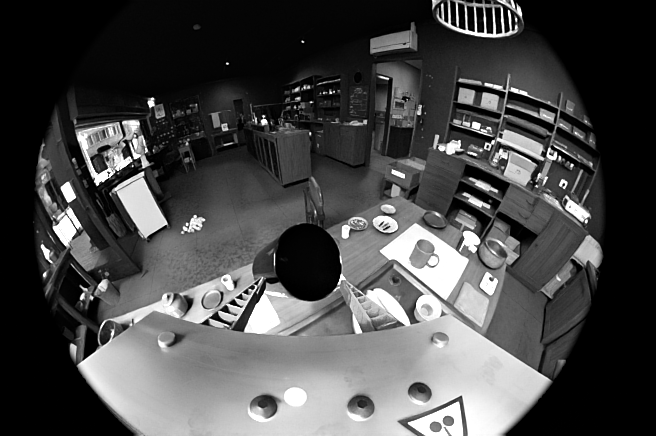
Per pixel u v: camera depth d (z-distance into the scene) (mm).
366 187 2724
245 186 2910
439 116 1824
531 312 709
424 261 562
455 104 1519
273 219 2072
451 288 500
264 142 2788
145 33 693
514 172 946
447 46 1213
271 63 3758
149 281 1207
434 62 1483
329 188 2714
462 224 1593
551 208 644
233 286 542
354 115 3173
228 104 4997
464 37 968
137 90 2215
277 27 1735
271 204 2365
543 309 657
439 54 1363
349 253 688
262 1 1005
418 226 806
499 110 1114
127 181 1380
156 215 1721
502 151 1272
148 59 1288
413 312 423
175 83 3113
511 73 771
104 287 861
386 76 2939
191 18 895
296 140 2426
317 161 3880
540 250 780
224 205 2394
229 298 515
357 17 1478
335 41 2455
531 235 939
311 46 2727
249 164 3984
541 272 765
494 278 456
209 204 2442
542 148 773
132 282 1147
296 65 4079
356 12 1345
